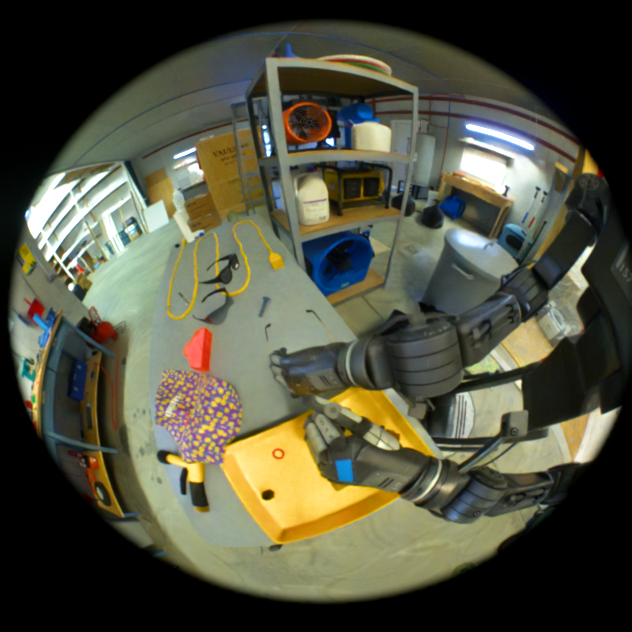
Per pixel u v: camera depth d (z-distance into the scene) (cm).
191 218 201.5
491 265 64.4
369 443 12.7
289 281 56.9
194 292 56.1
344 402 33.3
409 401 18.6
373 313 136.8
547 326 97.1
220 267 65.6
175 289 59.9
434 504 7.2
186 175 379.1
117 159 129.2
